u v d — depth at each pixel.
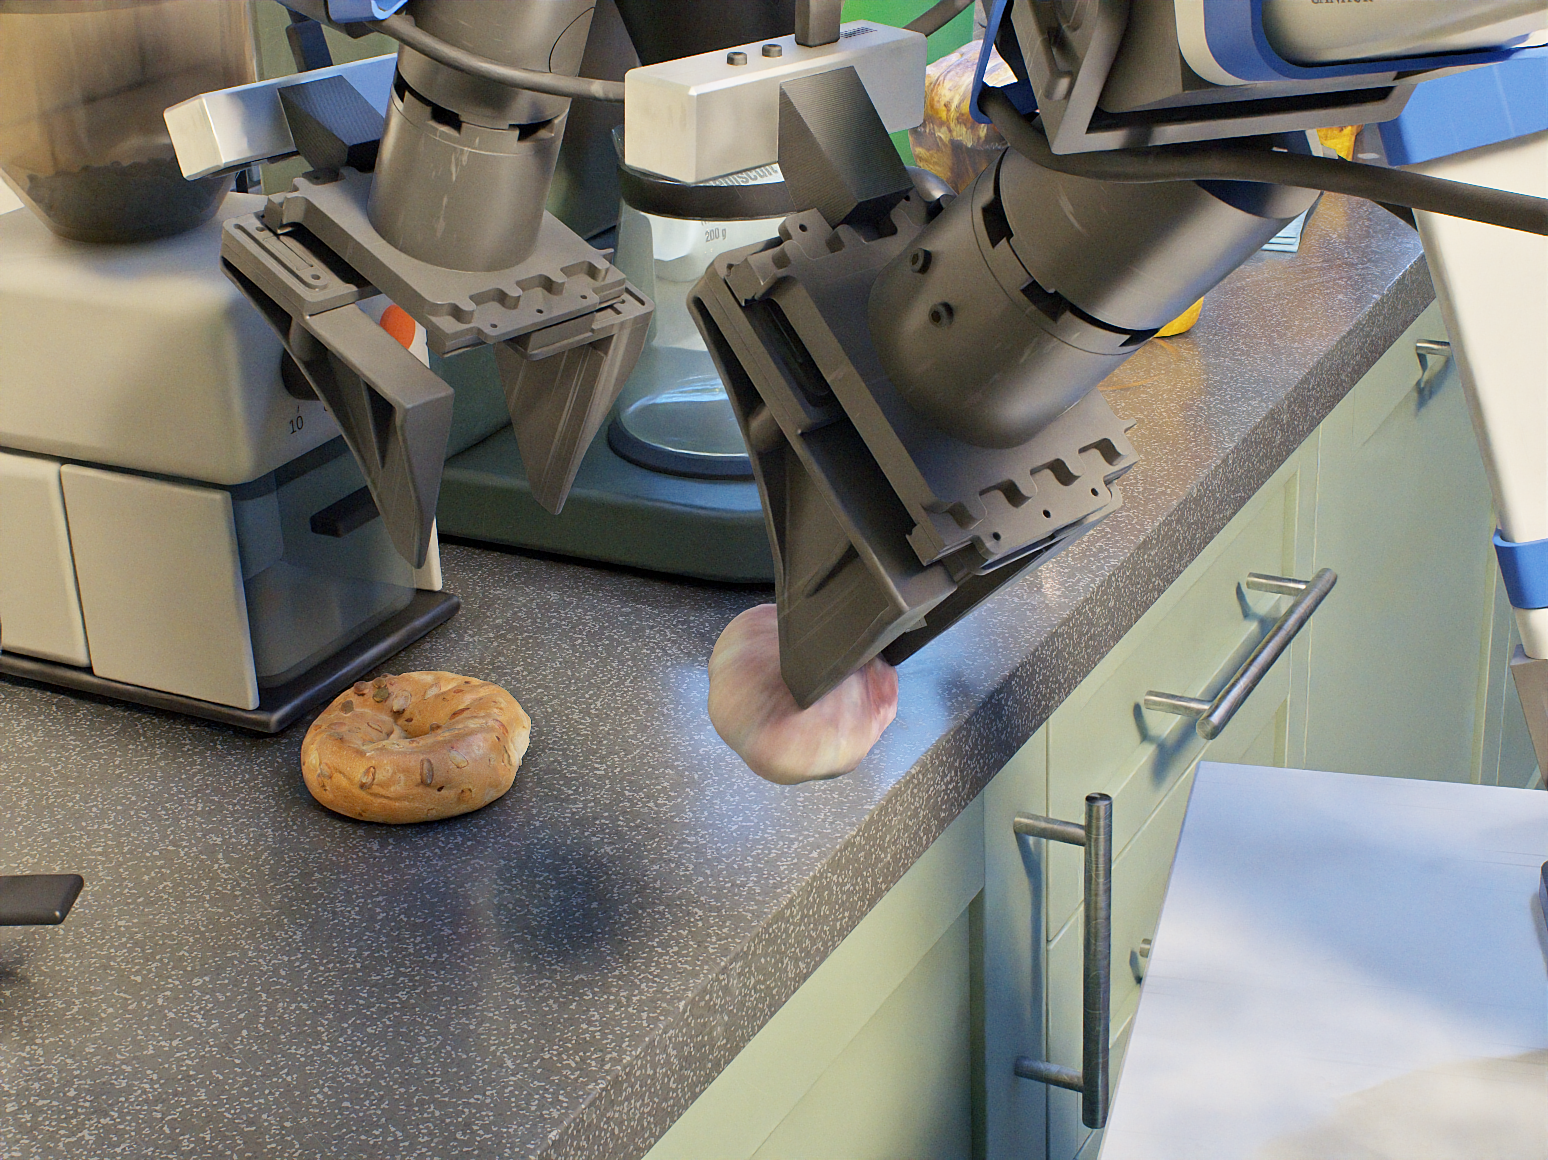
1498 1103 0.746
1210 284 0.568
